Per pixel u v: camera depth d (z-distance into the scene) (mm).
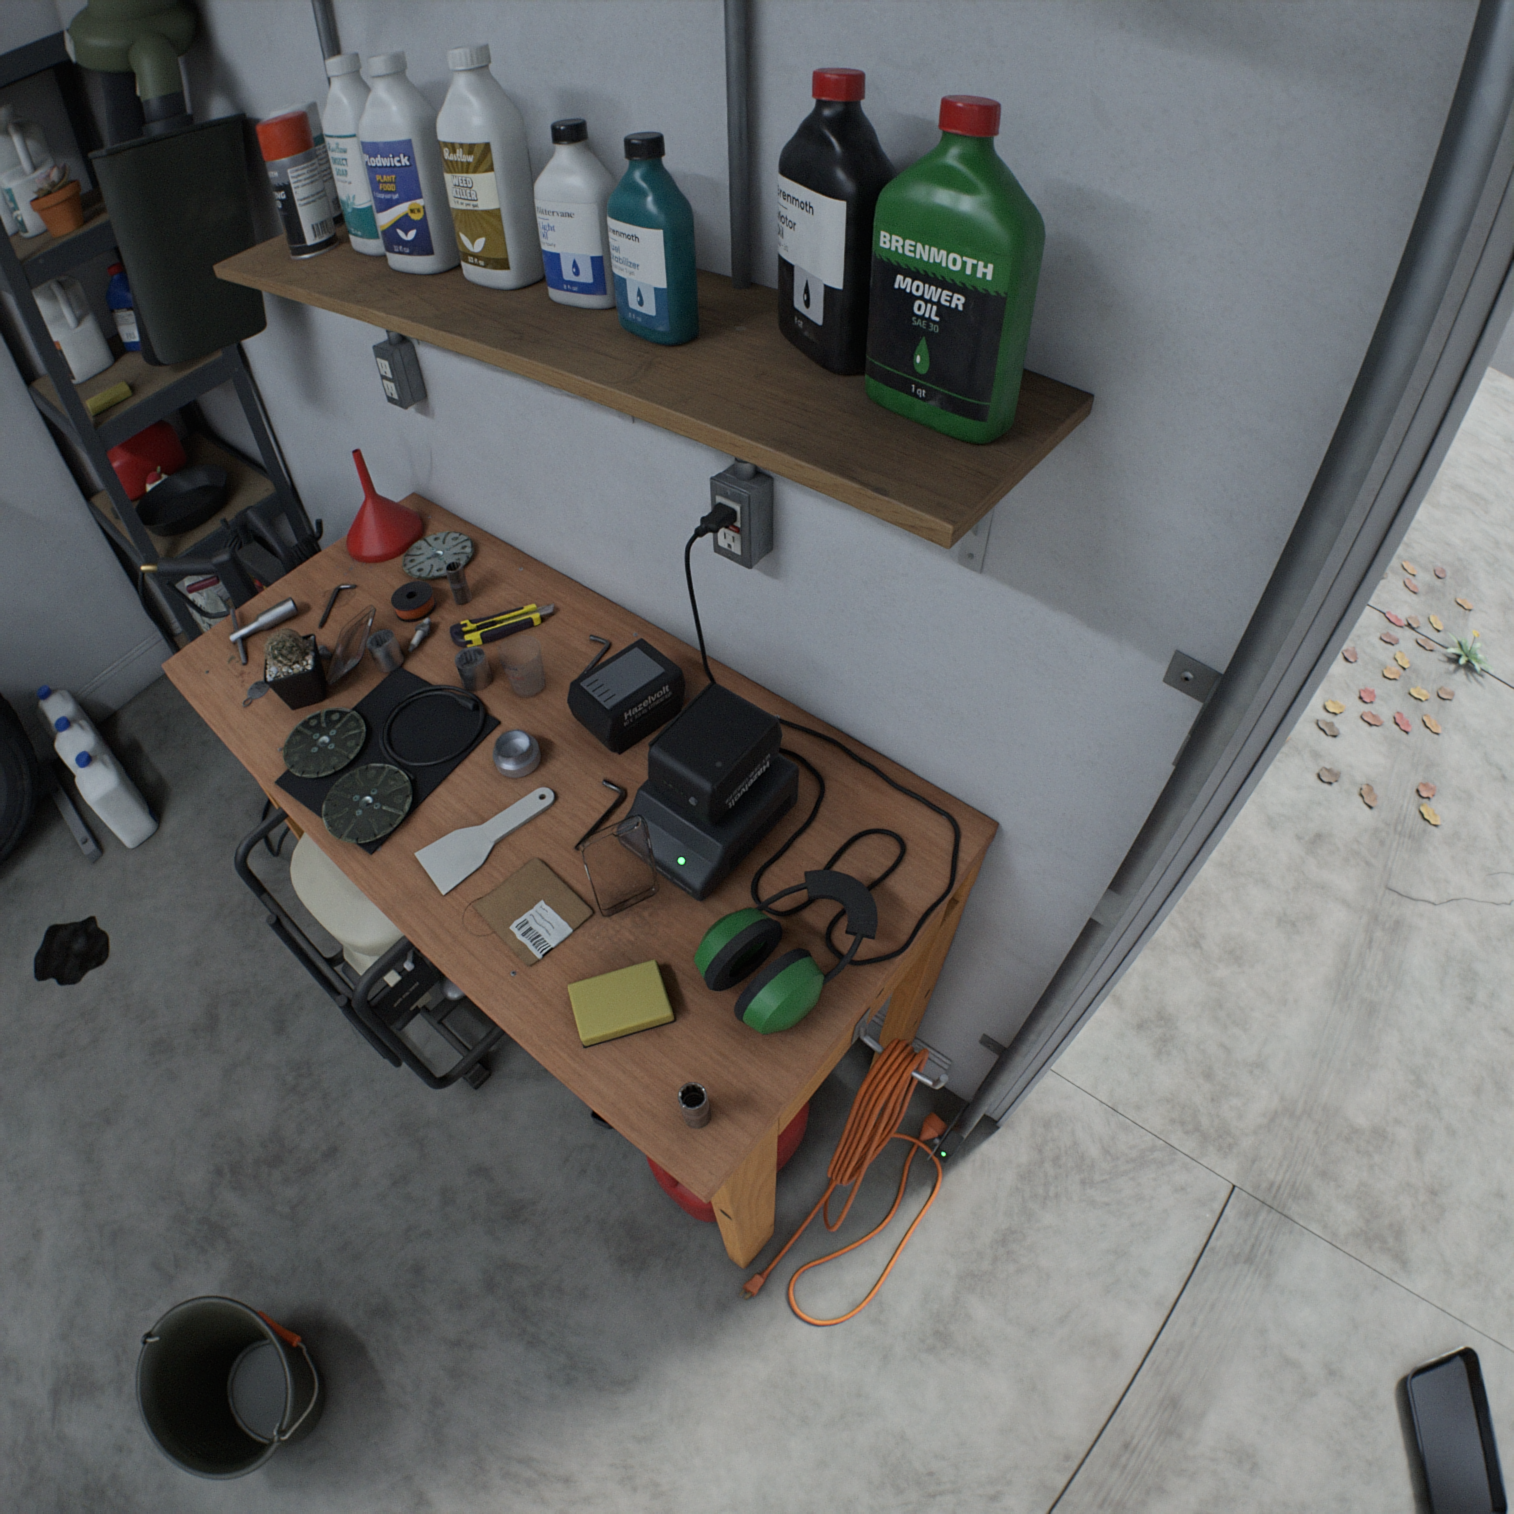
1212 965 1834
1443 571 2758
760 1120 840
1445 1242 1375
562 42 701
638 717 1122
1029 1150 1601
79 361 1615
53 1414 1174
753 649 1173
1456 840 2013
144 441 1905
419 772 1119
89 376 1654
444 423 1318
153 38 901
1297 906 1917
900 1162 1600
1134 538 700
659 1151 821
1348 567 580
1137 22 427
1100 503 701
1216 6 389
